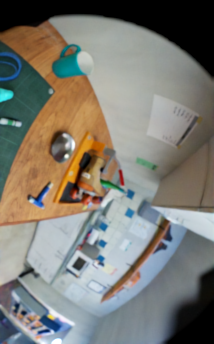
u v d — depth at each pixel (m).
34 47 0.075
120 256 1.671
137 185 1.715
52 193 0.459
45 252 1.735
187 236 1.068
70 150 0.396
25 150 0.263
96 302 1.643
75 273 1.520
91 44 0.102
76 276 1.504
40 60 0.120
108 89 0.301
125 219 1.733
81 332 0.918
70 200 0.586
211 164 0.157
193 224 0.380
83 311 1.632
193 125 0.188
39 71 0.146
